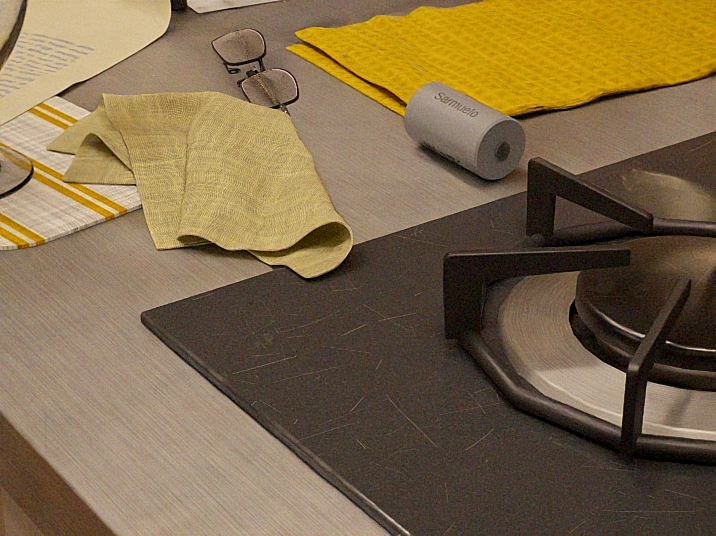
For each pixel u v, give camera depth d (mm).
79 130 836
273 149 799
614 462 569
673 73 921
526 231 718
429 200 773
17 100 876
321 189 755
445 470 563
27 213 752
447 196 777
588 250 624
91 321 667
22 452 597
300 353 634
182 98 843
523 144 794
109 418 602
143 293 689
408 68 911
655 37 966
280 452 583
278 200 756
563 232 714
